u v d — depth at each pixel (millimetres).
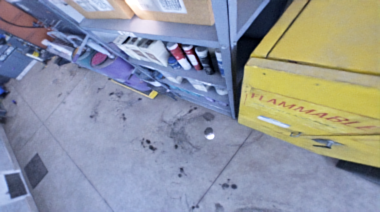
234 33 322
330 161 1343
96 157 2464
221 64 594
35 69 5088
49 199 2516
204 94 1150
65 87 3783
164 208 1743
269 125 960
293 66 287
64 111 3375
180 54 688
